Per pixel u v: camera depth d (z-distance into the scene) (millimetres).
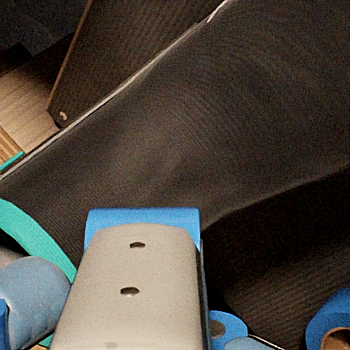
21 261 167
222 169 277
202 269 96
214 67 263
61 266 243
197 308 77
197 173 275
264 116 260
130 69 444
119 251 89
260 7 246
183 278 82
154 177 269
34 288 160
